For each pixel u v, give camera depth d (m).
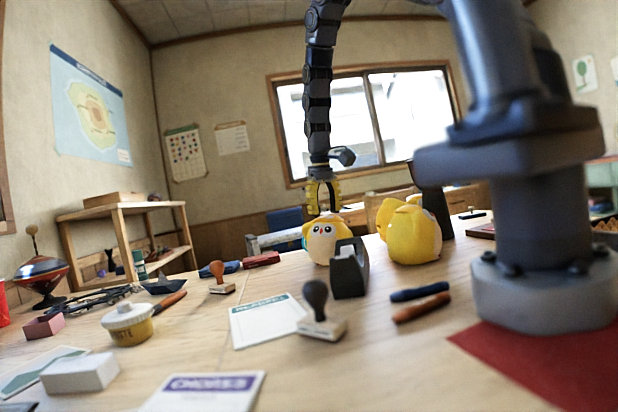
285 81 2.556
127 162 1.682
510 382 0.181
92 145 1.301
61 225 0.971
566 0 1.967
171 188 2.389
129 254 1.034
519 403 0.159
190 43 2.346
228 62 2.407
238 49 2.414
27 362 0.314
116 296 0.604
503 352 0.217
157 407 0.216
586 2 1.795
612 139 1.958
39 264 0.622
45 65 0.947
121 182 1.576
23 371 0.287
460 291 0.363
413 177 0.671
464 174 0.221
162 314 0.485
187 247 1.785
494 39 0.166
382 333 0.303
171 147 2.367
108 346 0.366
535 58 0.215
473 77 0.186
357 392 0.215
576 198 0.221
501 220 0.272
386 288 0.435
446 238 0.650
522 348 0.213
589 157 0.215
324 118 0.604
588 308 0.199
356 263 0.410
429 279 0.433
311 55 0.540
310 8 0.494
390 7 2.441
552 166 0.185
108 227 1.355
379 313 0.355
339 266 0.415
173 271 2.142
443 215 0.653
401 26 2.624
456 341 0.254
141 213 1.786
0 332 0.458
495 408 0.162
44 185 0.919
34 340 0.405
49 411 0.211
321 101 0.591
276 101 2.553
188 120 2.383
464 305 0.322
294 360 0.281
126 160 1.673
